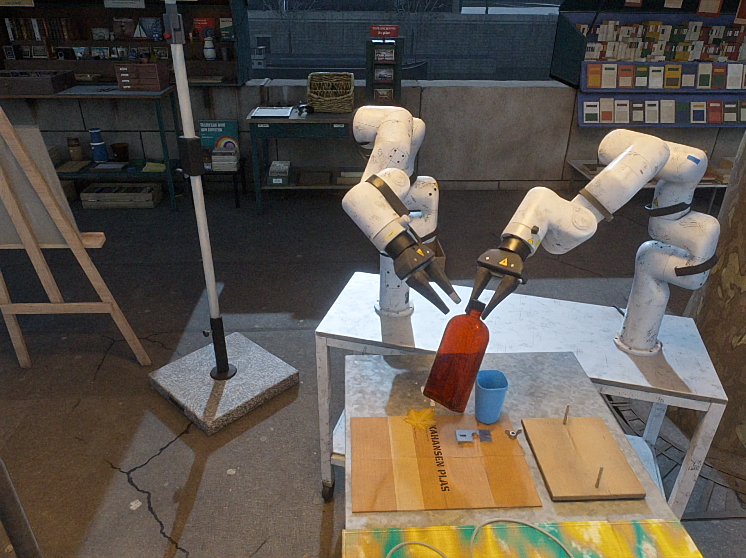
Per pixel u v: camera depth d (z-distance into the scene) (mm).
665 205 1346
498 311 1744
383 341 1589
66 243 2197
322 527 1861
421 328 1652
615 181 1149
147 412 2350
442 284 1110
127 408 2370
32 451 2147
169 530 1844
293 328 2936
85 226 4132
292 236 4012
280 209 4491
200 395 2352
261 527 1858
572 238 1104
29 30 4563
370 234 1085
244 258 3681
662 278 1439
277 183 4307
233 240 3937
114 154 4470
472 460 1066
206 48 4567
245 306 3132
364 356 1368
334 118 4048
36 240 2181
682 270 1376
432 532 927
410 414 1177
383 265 1659
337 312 1727
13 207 2056
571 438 1104
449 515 959
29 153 1945
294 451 2163
